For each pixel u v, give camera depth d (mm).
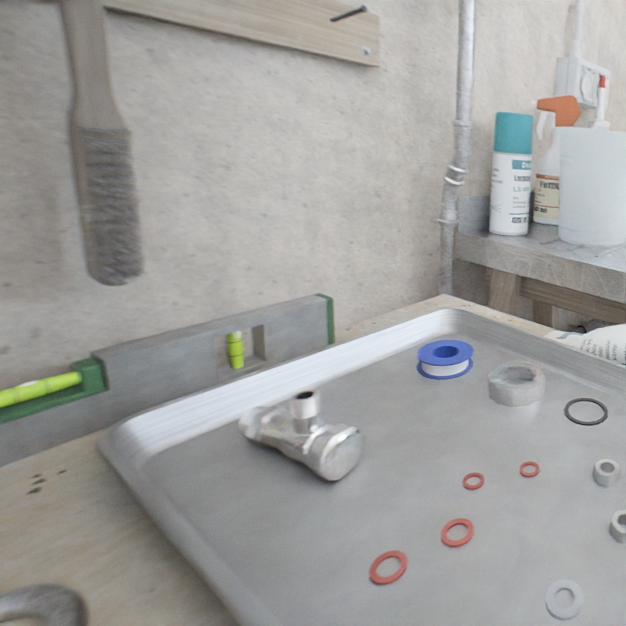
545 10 852
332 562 237
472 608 221
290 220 507
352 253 584
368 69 557
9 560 225
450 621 214
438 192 696
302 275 531
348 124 547
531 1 810
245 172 459
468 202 717
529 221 875
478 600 225
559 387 425
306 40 470
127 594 215
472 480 302
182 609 211
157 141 395
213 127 429
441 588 229
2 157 322
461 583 233
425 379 416
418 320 485
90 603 210
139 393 334
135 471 250
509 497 291
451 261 674
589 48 1021
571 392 419
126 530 247
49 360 361
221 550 237
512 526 270
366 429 341
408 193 645
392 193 621
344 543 248
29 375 353
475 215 738
